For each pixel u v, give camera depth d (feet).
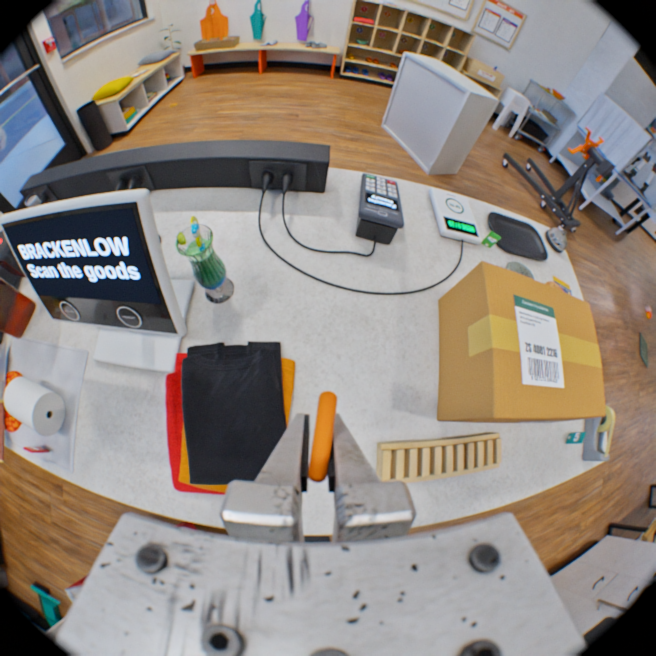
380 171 5.585
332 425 0.254
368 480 0.193
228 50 6.330
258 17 5.550
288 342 1.309
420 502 1.084
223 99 6.464
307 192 1.697
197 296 1.335
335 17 5.841
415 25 5.751
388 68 7.185
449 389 1.191
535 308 1.029
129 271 0.719
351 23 6.044
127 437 1.021
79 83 3.400
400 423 1.225
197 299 1.329
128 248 0.658
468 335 1.117
